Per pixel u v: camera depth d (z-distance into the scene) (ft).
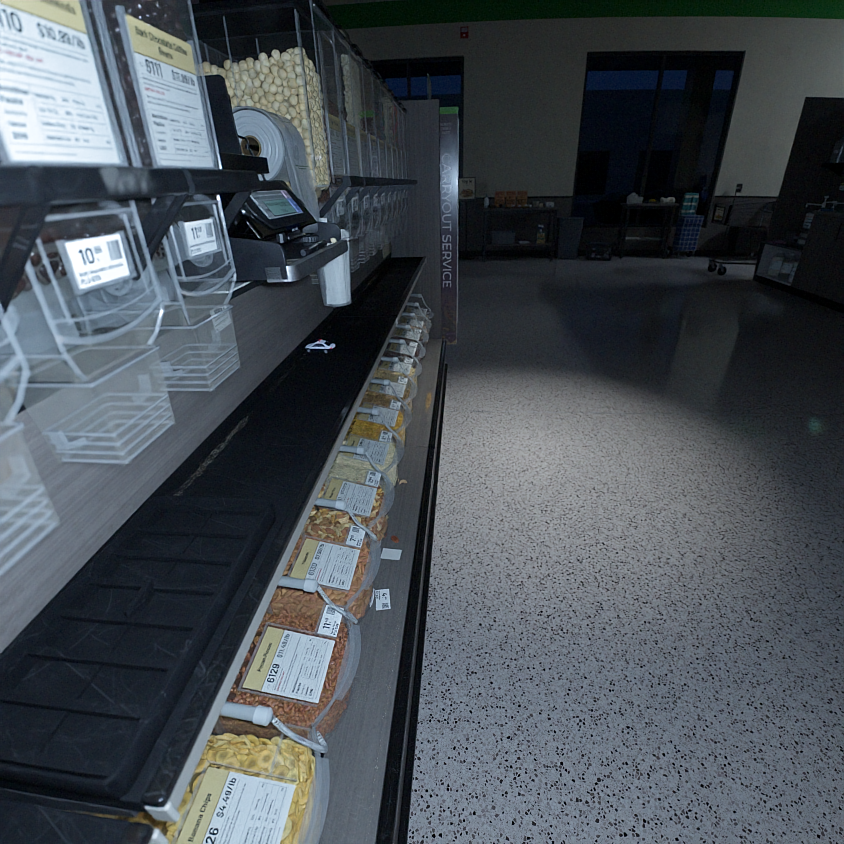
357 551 2.885
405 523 3.991
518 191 22.811
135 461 1.708
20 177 0.723
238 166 2.028
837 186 15.638
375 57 20.820
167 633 1.300
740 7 18.697
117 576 1.499
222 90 2.282
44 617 1.266
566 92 20.922
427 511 4.141
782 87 19.992
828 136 15.074
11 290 0.898
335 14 20.077
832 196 15.888
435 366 7.343
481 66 20.687
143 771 0.982
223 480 2.009
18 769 0.902
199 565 1.541
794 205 16.259
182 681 1.141
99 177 0.894
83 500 1.459
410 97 21.666
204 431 2.186
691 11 18.952
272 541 1.656
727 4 18.695
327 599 2.345
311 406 2.660
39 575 1.292
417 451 5.052
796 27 18.830
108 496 1.570
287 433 2.378
